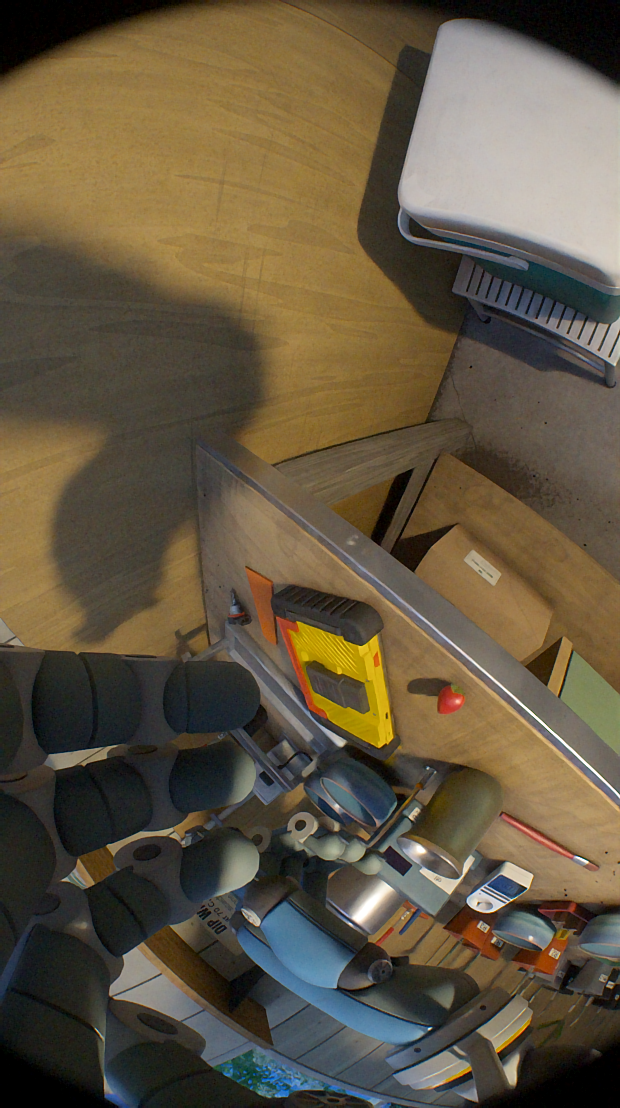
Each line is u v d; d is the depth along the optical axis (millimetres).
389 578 290
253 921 130
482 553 792
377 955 100
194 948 405
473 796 253
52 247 165
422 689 301
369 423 783
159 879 65
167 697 82
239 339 402
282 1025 262
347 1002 73
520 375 713
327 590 345
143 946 295
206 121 130
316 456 546
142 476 445
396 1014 58
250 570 449
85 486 384
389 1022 54
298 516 329
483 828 231
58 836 51
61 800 57
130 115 85
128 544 504
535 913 274
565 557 661
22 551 359
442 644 260
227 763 96
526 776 236
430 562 777
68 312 229
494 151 124
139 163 144
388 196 330
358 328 533
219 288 326
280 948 109
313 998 81
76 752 679
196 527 600
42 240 152
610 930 118
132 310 277
